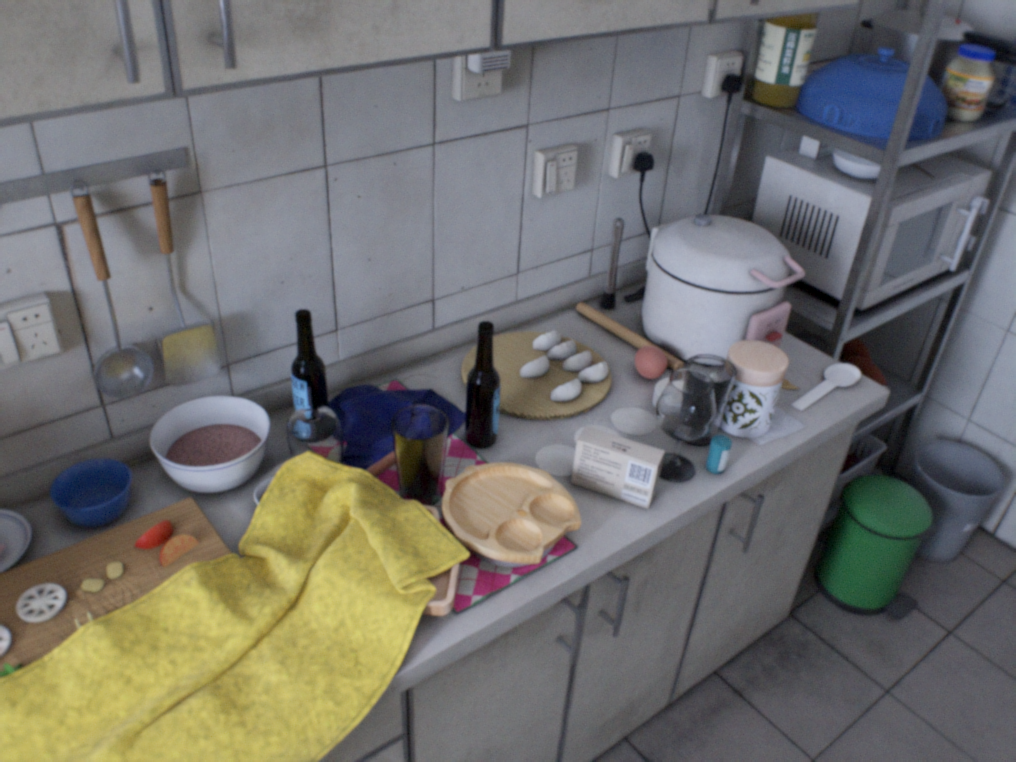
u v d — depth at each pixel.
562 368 1.635
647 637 1.599
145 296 1.257
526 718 1.448
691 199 1.962
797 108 1.795
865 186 1.833
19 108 0.750
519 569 1.222
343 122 1.321
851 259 1.865
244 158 1.249
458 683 1.248
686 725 1.931
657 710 1.833
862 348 2.414
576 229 1.771
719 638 1.851
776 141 2.059
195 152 1.200
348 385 1.565
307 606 1.120
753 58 1.784
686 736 1.907
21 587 1.113
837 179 1.856
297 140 1.288
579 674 1.492
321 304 1.465
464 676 1.249
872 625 2.196
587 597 1.365
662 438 1.492
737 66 1.785
